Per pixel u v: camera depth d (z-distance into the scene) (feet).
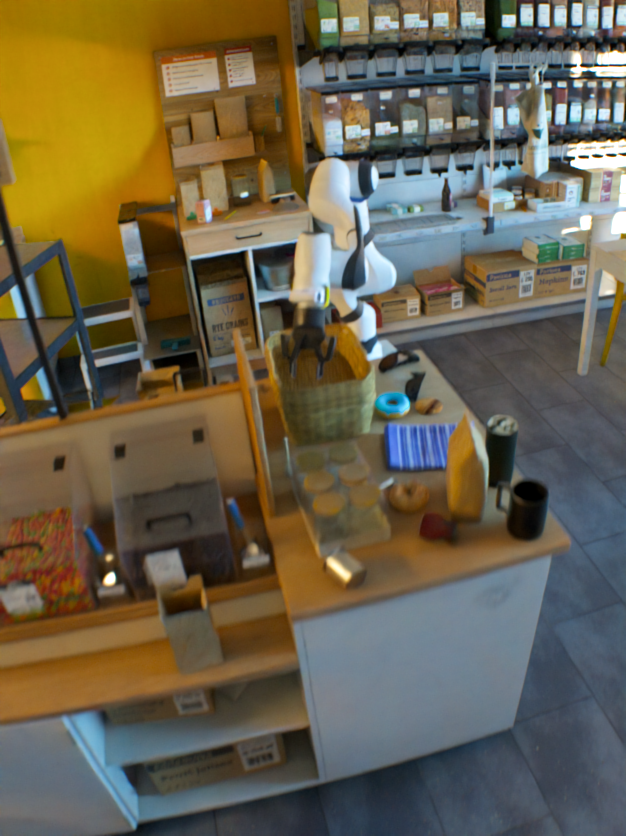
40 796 4.481
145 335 12.097
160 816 5.098
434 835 5.097
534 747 5.694
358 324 6.854
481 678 4.997
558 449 9.548
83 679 4.172
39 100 10.471
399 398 5.738
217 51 10.696
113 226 11.972
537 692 6.201
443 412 5.687
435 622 4.441
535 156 10.403
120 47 10.354
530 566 4.374
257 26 10.697
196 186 11.037
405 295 12.598
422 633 4.473
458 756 5.719
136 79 10.704
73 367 13.204
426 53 9.990
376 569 4.212
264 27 10.732
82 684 4.137
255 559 4.299
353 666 4.491
